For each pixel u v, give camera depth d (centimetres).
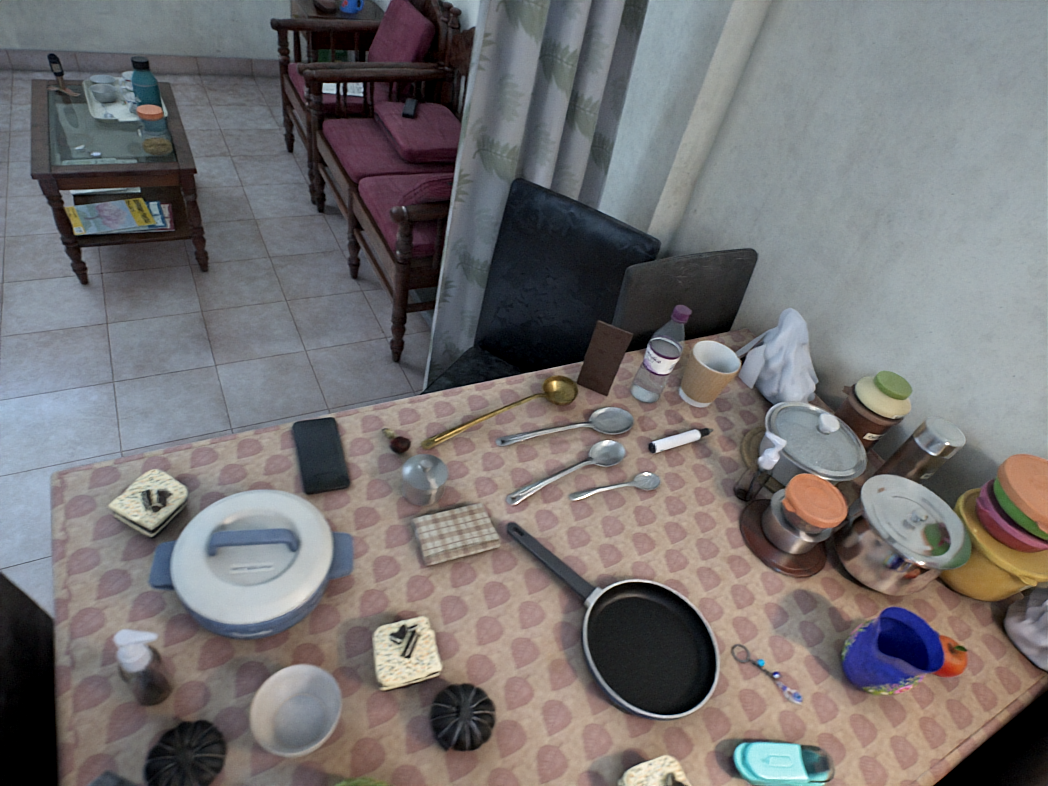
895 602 104.3
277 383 211.7
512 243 154.3
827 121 131.2
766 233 150.6
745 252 143.9
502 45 138.7
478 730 74.0
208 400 200.8
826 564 107.2
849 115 126.8
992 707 94.2
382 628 80.3
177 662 76.4
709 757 80.9
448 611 88.0
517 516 101.6
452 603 88.9
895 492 104.8
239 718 73.5
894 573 98.0
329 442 103.3
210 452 98.5
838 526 107.1
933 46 111.0
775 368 132.6
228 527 81.2
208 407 198.9
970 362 116.4
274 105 360.1
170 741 66.7
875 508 101.2
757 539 107.1
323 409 207.7
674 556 102.1
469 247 174.8
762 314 156.7
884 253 126.4
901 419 118.8
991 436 115.9
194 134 318.7
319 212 290.2
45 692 76.4
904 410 116.7
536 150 158.1
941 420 112.1
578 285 151.7
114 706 71.8
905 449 114.8
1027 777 83.7
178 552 77.4
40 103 223.9
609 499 107.8
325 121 256.1
